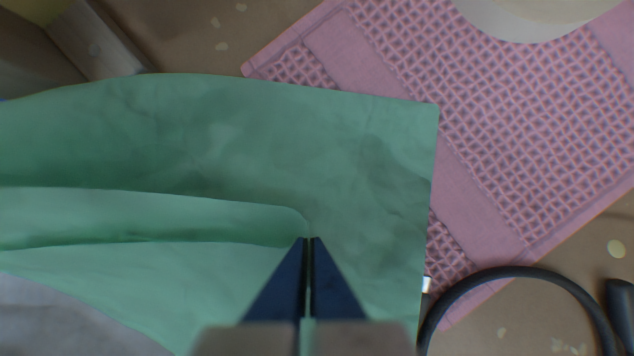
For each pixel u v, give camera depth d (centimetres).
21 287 95.2
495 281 14.2
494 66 14.0
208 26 14.2
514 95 14.0
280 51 14.0
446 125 14.0
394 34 14.0
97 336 95.5
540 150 14.0
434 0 13.9
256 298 5.4
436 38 14.0
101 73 12.1
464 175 14.1
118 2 14.2
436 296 14.2
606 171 14.0
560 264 14.5
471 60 14.0
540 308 14.5
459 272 14.2
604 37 14.0
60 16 12.0
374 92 14.0
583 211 14.1
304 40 13.9
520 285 14.5
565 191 14.1
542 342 14.6
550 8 12.1
